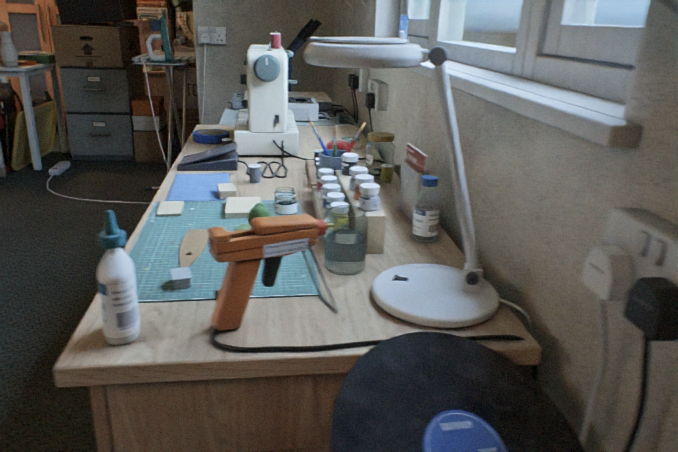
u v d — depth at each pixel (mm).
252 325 740
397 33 2008
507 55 1109
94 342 693
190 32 5539
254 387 719
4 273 2538
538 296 827
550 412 666
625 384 632
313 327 740
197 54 3086
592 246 690
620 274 554
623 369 635
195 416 723
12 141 4154
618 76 766
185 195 1248
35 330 2102
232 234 705
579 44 877
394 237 1051
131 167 4290
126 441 723
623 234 571
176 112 3854
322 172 1172
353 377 617
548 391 803
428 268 867
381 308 794
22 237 2935
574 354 734
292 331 729
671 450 563
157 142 4397
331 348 691
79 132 4346
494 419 636
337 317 766
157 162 4449
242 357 671
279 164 1517
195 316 758
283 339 711
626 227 566
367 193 957
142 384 698
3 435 1589
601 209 671
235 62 3124
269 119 1562
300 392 730
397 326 749
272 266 729
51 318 2185
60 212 3307
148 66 5111
